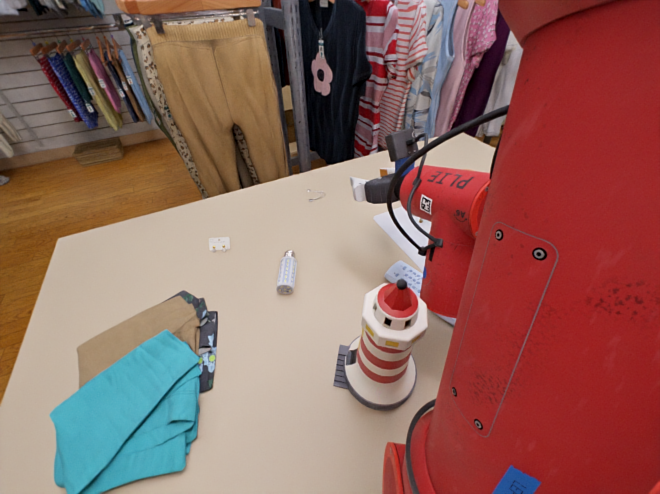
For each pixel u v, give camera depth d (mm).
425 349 488
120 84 2165
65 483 346
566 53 81
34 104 2294
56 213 1982
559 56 83
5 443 408
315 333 516
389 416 417
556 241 90
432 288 370
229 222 756
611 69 72
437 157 977
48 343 519
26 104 2274
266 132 1050
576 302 89
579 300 88
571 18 79
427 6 935
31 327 544
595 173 78
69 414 384
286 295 579
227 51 861
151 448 381
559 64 83
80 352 455
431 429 180
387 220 739
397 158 429
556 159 86
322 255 658
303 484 365
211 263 650
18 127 2339
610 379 89
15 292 1485
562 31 82
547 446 108
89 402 400
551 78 86
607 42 72
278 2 1405
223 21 879
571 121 81
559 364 97
